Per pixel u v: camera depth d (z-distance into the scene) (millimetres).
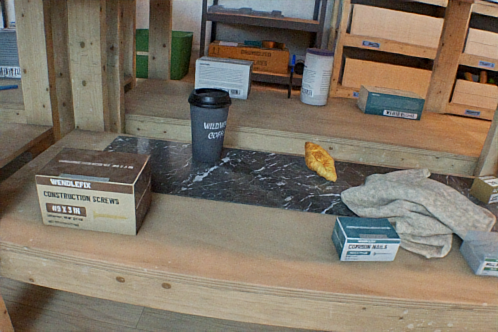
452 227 630
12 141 886
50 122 995
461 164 1087
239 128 1114
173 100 1297
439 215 638
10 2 3109
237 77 1354
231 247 595
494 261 547
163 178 775
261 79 2708
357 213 693
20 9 865
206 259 563
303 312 539
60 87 1072
